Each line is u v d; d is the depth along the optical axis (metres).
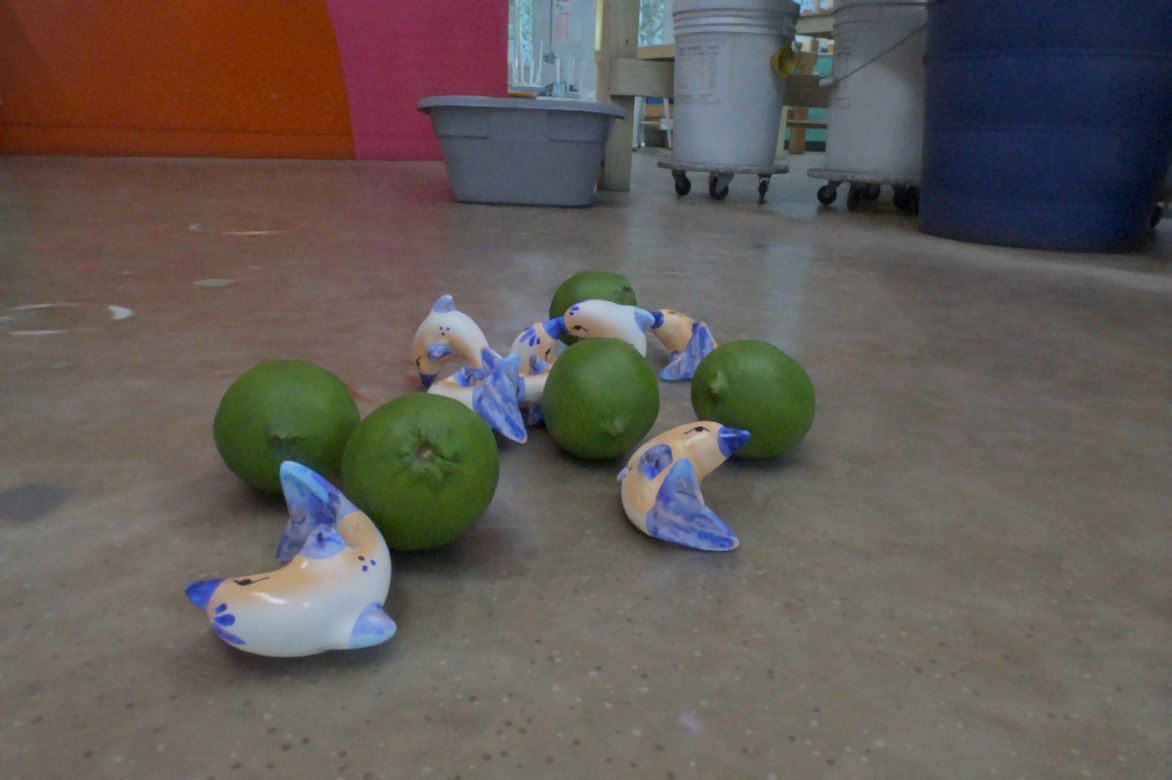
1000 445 0.481
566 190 1.720
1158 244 1.514
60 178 1.916
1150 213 1.389
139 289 0.796
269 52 2.963
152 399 0.499
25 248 0.990
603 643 0.282
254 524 0.353
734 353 0.422
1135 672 0.279
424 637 0.281
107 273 0.864
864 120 1.828
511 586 0.314
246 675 0.259
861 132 1.838
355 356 0.605
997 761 0.236
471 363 0.498
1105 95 1.262
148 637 0.275
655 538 0.356
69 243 1.038
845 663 0.277
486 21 3.357
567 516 0.372
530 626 0.290
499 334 0.684
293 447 0.349
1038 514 0.394
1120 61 1.242
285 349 0.615
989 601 0.318
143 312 0.708
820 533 0.366
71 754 0.225
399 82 3.237
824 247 1.291
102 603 0.293
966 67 1.363
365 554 0.276
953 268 1.134
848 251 1.258
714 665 0.273
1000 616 0.308
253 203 1.571
